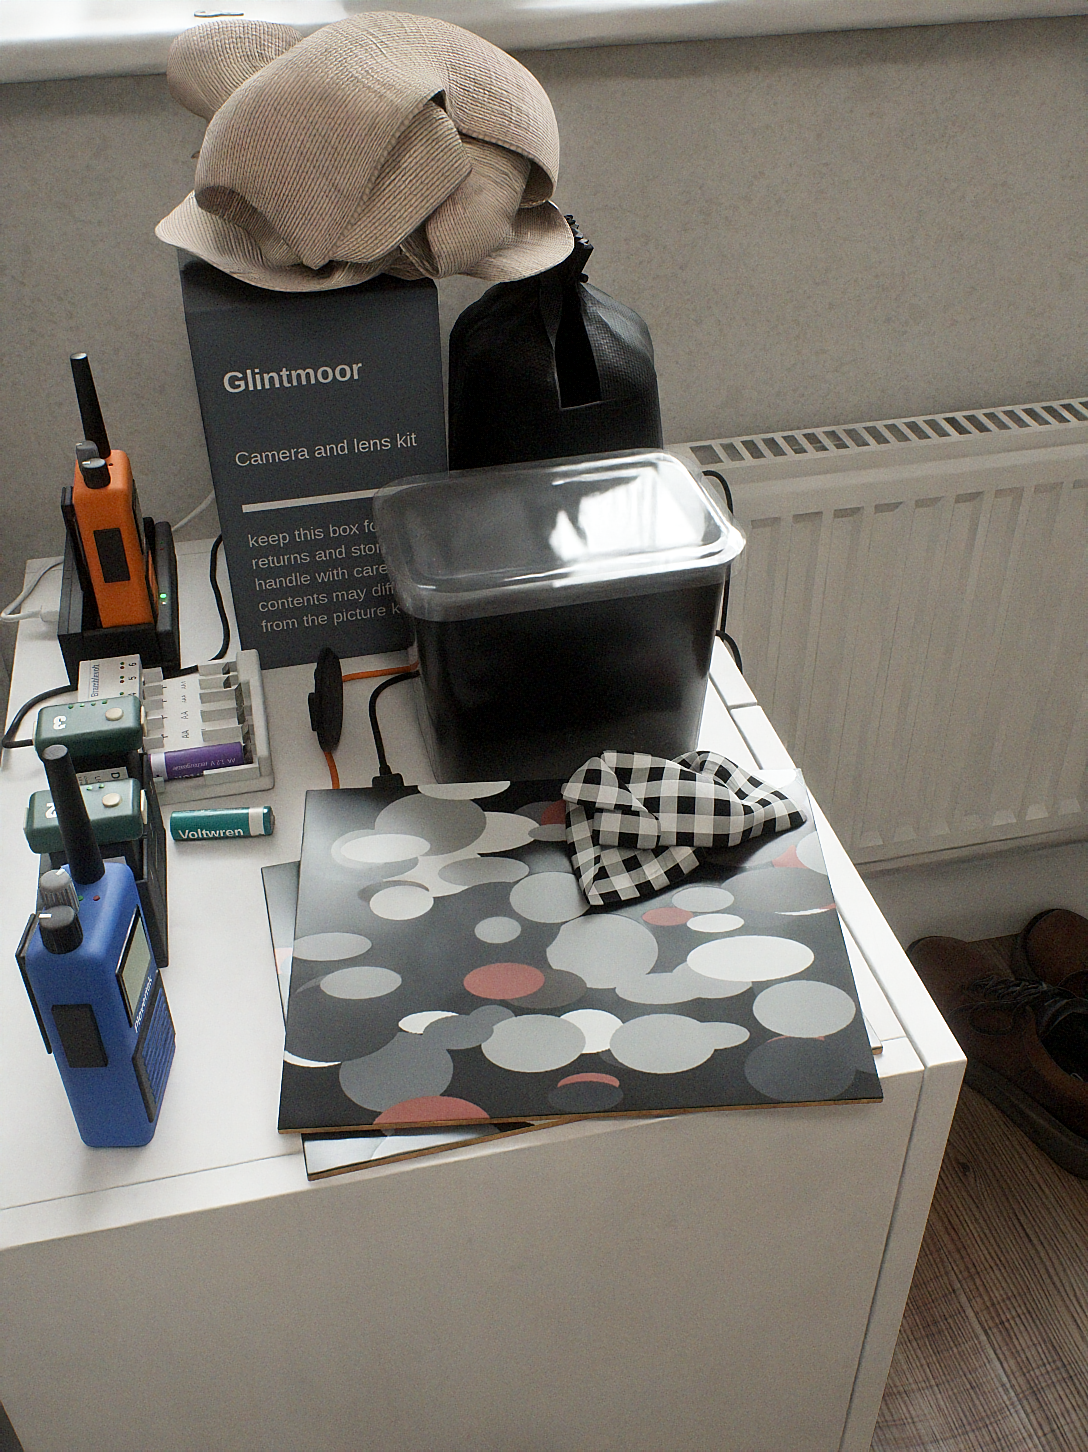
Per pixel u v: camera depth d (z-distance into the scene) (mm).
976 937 1550
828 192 1033
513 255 723
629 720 717
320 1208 555
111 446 1027
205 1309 577
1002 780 1317
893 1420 1138
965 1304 1216
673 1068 576
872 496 1098
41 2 918
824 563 1126
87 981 502
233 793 733
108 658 787
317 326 712
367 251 662
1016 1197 1299
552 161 699
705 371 1095
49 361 982
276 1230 557
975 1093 1392
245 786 732
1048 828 1370
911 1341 1190
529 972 609
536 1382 669
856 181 1033
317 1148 556
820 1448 775
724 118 985
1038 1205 1292
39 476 1028
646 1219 609
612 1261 622
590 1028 589
